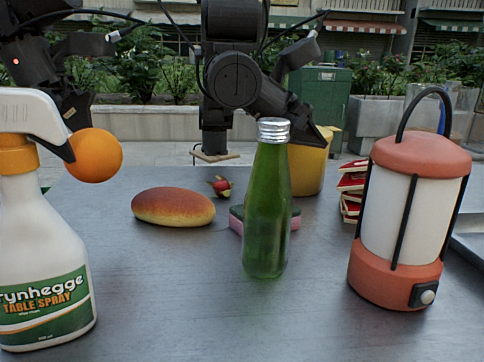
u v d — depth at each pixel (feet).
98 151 1.394
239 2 1.311
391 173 1.069
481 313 1.178
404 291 1.130
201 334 1.055
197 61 1.385
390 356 0.996
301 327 1.094
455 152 1.009
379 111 11.211
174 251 1.486
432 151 1.001
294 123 1.365
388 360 0.983
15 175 0.826
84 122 1.585
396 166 1.029
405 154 1.015
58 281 0.922
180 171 2.452
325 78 10.401
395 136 1.112
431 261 1.132
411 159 1.000
